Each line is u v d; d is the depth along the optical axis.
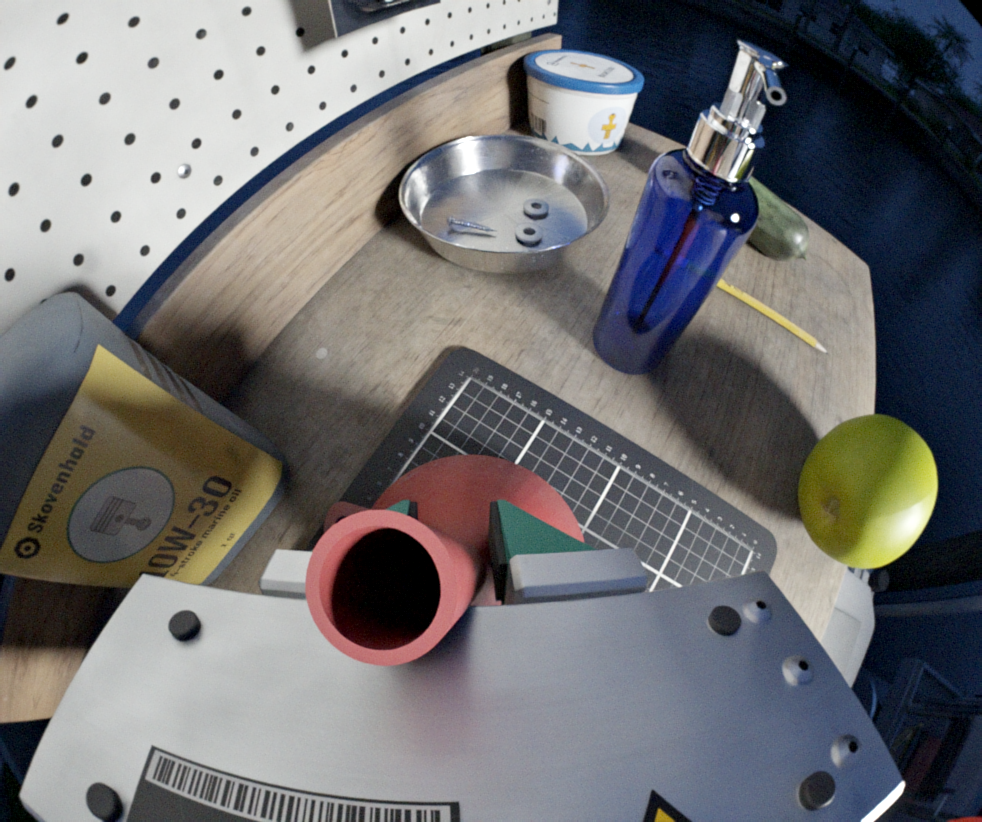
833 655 0.505
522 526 0.097
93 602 0.177
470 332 0.246
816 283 0.259
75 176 0.077
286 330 0.255
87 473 0.088
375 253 0.275
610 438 0.215
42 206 0.070
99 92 0.061
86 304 0.084
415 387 0.234
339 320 0.255
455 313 0.252
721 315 0.246
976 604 0.545
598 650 0.052
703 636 0.052
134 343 0.114
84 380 0.077
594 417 0.223
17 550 0.066
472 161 0.281
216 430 0.146
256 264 0.202
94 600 0.177
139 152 0.098
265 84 0.126
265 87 0.128
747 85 0.071
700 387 0.227
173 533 0.141
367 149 0.218
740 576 0.063
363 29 0.141
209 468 0.145
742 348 0.236
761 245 0.256
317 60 0.138
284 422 0.230
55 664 0.140
